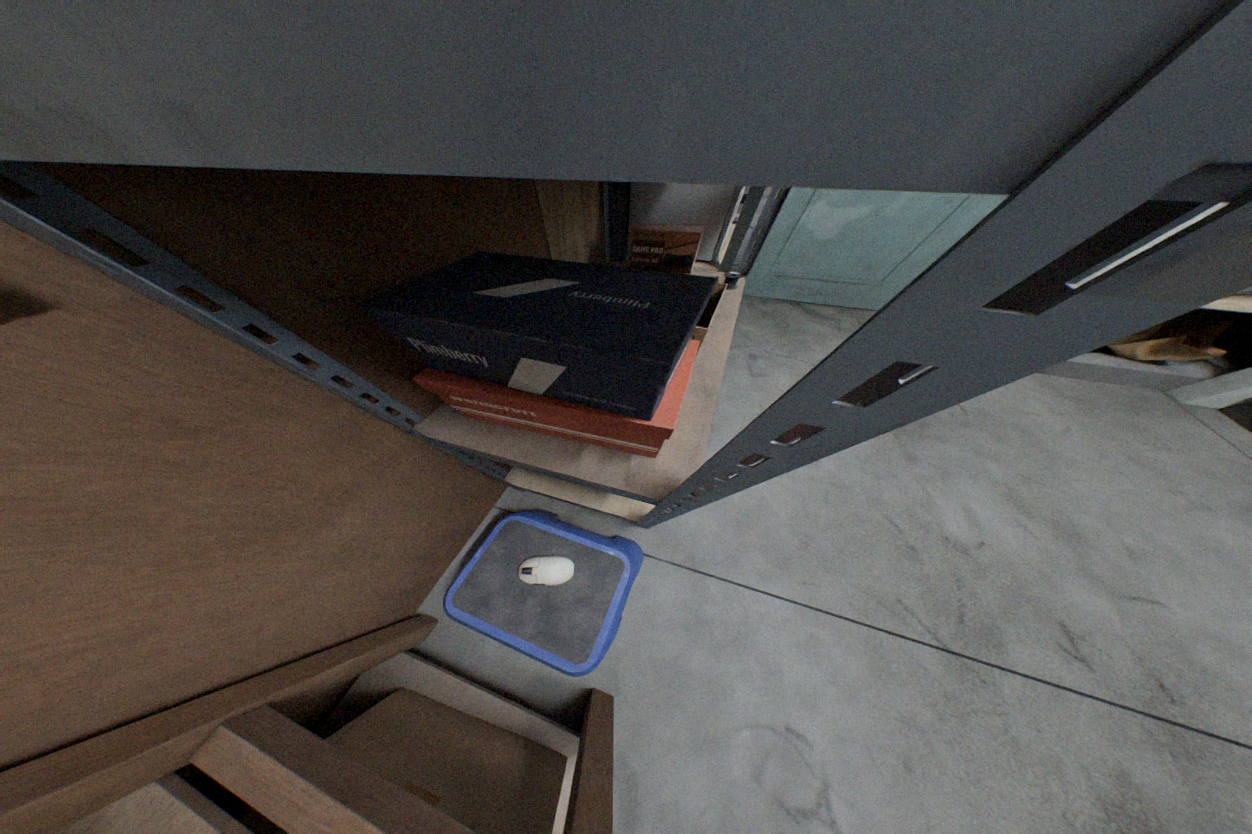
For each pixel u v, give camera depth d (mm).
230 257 200
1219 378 919
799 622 569
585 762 336
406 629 504
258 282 217
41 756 204
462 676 520
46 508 171
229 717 264
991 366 57
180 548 231
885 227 1127
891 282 1299
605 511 642
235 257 202
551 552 482
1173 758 445
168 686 256
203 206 183
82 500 181
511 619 419
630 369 188
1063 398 996
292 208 219
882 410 77
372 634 457
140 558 213
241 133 59
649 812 417
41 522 171
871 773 439
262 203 204
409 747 360
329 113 51
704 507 737
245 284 211
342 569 381
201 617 260
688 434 374
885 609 582
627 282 252
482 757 373
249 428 242
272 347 228
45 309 150
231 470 242
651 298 229
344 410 308
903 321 54
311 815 223
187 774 297
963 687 502
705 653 538
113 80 57
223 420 226
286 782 235
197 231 184
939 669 519
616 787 432
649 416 248
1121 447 851
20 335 147
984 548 660
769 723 476
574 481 362
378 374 328
